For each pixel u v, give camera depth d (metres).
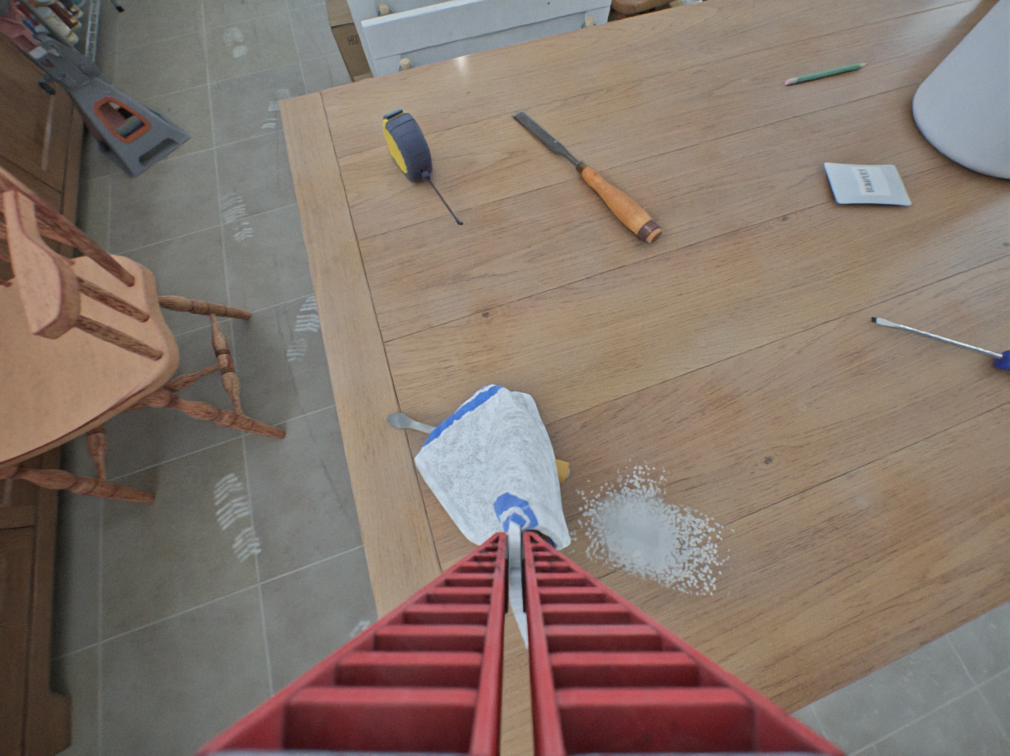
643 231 0.436
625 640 0.064
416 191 0.487
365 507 0.356
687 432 0.379
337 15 1.390
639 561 0.338
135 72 1.702
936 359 0.404
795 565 0.337
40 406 0.717
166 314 1.270
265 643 0.946
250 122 1.582
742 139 0.516
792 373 0.399
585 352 0.409
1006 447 0.371
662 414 0.385
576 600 0.081
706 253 0.452
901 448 0.372
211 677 0.921
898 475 0.363
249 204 1.430
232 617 0.966
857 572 0.334
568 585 0.090
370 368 0.404
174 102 1.630
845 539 0.344
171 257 1.350
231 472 1.091
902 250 0.452
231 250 1.358
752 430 0.379
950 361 0.403
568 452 0.373
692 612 0.325
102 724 0.888
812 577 0.333
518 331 0.418
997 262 0.446
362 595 0.982
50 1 1.480
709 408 0.387
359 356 0.409
